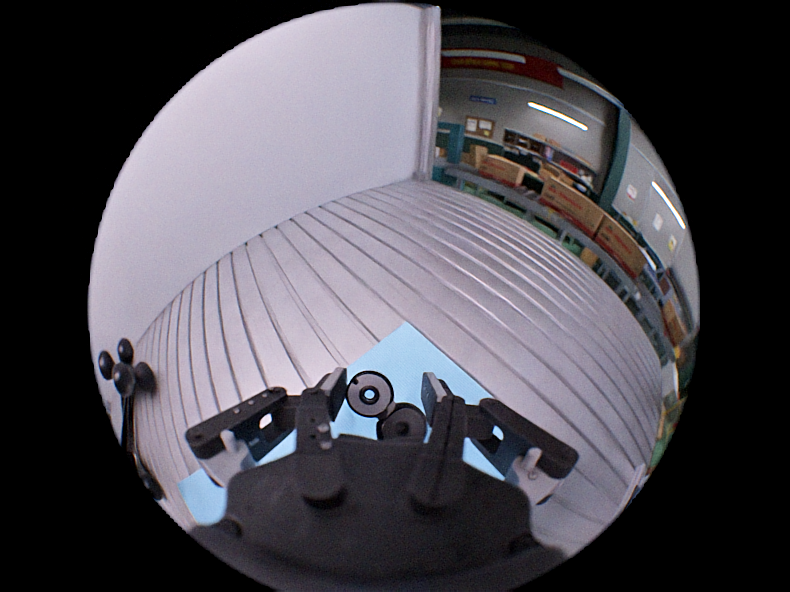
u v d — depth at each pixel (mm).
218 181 233
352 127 367
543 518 68
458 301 272
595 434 122
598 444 109
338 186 489
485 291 286
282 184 368
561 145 1464
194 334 218
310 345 225
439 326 246
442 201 516
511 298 279
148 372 118
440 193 564
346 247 350
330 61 148
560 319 254
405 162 579
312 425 50
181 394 152
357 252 340
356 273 305
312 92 215
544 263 351
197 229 257
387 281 294
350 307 263
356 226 411
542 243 411
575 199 763
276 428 70
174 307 253
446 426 55
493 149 2715
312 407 61
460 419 59
